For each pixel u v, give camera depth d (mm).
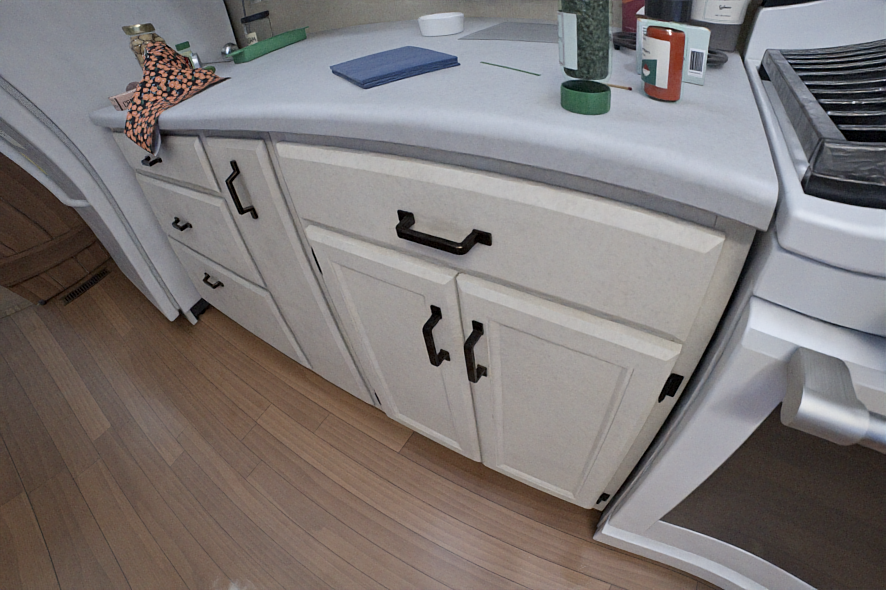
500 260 435
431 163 413
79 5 845
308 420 1159
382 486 998
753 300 283
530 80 398
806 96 283
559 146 303
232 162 601
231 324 1483
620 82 388
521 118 318
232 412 1188
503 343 544
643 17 577
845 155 208
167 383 1285
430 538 886
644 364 420
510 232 402
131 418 1170
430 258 504
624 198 333
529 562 816
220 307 1308
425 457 1052
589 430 577
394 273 556
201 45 1104
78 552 864
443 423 850
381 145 441
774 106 394
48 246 1696
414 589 788
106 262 1993
